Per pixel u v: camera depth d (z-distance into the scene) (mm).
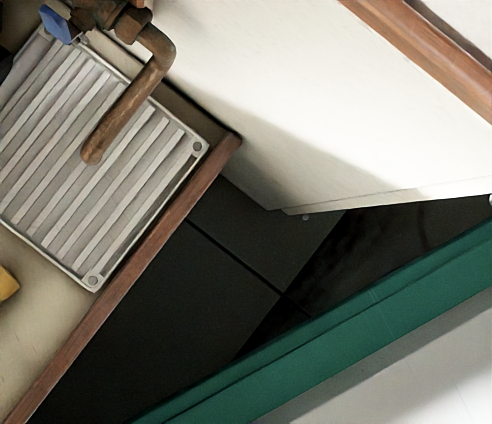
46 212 937
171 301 1358
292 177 967
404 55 451
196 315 1361
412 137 556
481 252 1244
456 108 462
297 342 1234
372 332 1230
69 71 950
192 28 692
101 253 951
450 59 427
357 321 1228
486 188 561
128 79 946
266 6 526
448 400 1134
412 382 1131
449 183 608
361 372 1167
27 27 949
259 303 1369
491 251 1245
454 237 1280
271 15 534
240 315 1366
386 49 456
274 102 722
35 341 947
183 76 885
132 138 946
